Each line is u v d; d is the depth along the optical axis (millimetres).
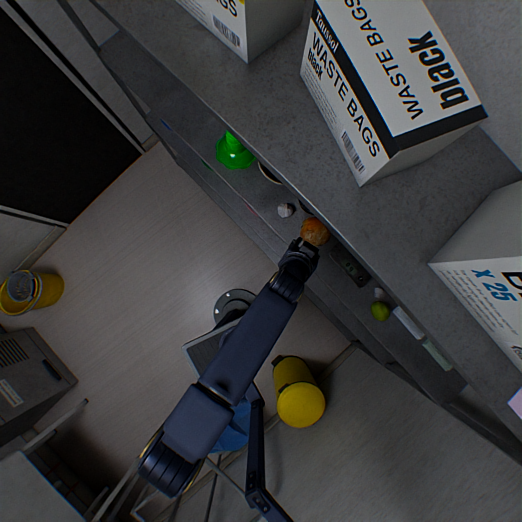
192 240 1741
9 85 857
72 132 1211
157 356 1704
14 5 756
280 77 379
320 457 1062
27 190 1259
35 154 1146
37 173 1232
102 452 1665
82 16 858
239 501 1194
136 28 379
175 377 1700
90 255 1723
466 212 376
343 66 274
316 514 833
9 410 1177
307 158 374
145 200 1746
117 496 1653
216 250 1741
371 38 259
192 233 1743
